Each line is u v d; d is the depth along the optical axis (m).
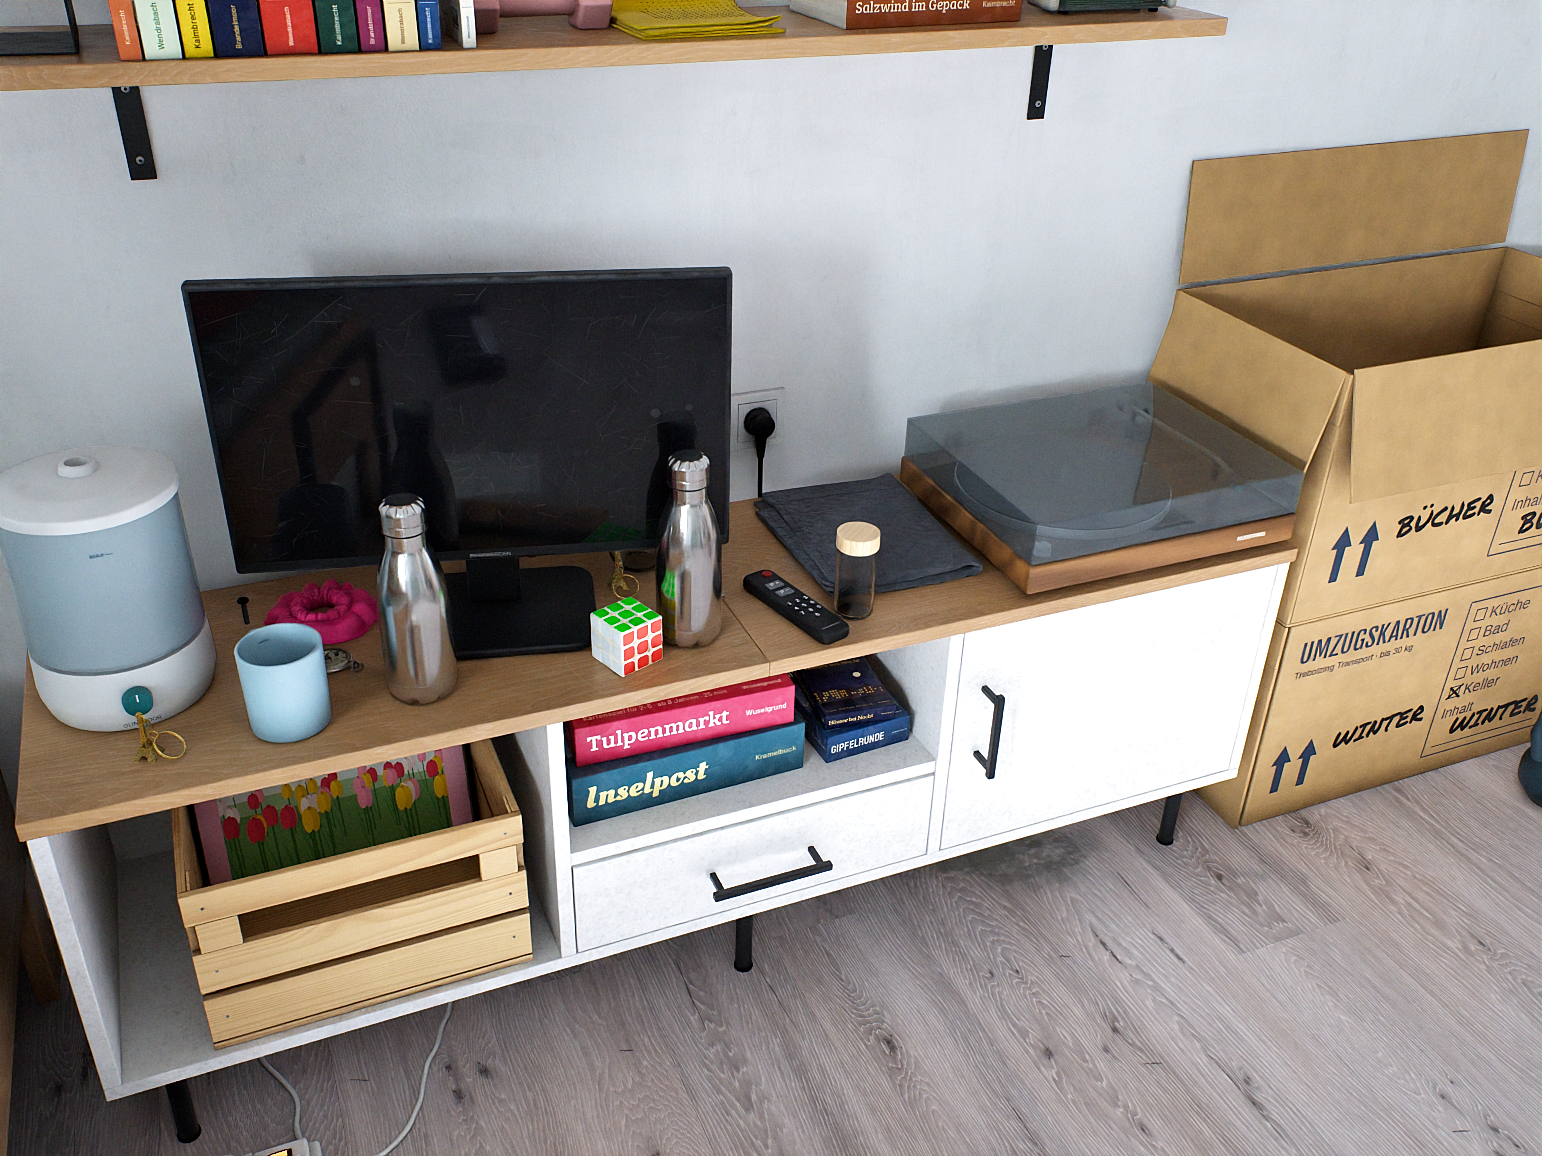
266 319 1.360
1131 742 1.854
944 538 1.754
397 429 1.441
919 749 1.743
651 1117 1.624
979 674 1.676
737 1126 1.616
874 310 1.853
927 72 1.720
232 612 1.587
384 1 1.253
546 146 1.576
